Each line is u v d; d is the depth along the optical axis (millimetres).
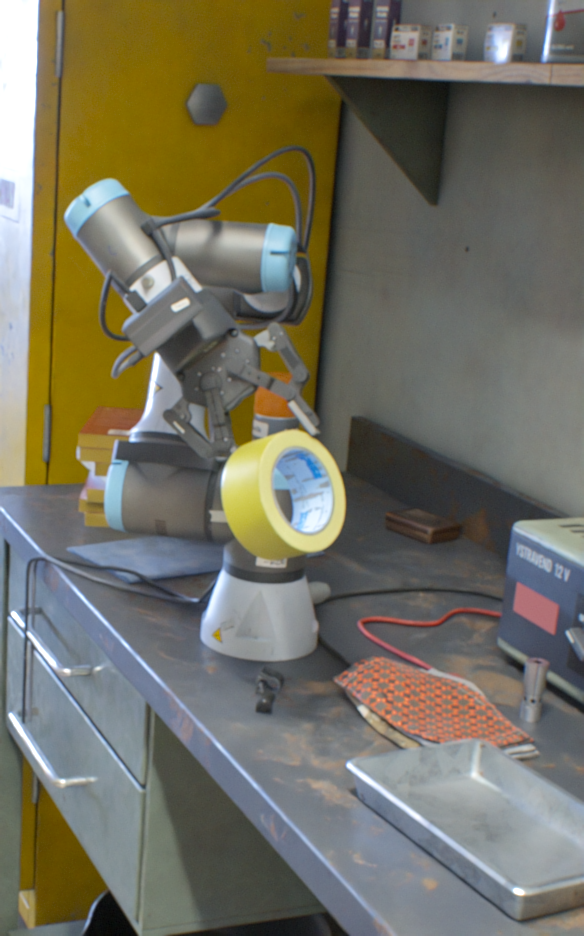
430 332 2199
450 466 2129
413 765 1343
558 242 1897
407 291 2253
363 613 1785
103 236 1385
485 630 1749
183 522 1626
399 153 2115
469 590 1869
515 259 1987
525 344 1977
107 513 1650
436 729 1431
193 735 1478
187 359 1371
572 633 1475
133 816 1744
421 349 2225
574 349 1879
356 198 2385
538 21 1909
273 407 2088
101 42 2232
